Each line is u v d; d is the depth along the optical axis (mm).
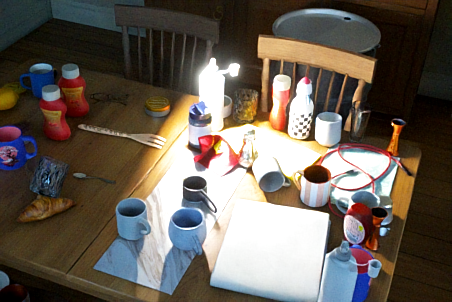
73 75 2024
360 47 2688
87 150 1976
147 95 2253
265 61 2381
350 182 1875
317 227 1685
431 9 3050
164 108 2126
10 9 4104
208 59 2517
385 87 3366
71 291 2493
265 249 1624
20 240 1648
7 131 1906
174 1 3570
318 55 2302
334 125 1961
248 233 1668
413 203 2979
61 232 1675
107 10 4340
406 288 2550
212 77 1961
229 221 1726
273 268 1568
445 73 3684
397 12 3120
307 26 2846
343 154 1988
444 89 3721
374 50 2642
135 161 1936
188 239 1576
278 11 3360
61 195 1797
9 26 4122
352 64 2252
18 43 4207
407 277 2599
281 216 1716
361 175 1903
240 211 1732
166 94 2262
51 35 4318
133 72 3933
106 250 1625
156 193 1810
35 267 1592
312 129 2103
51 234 1668
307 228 1685
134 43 4255
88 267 1576
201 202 1783
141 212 1667
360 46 2696
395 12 3124
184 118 2138
